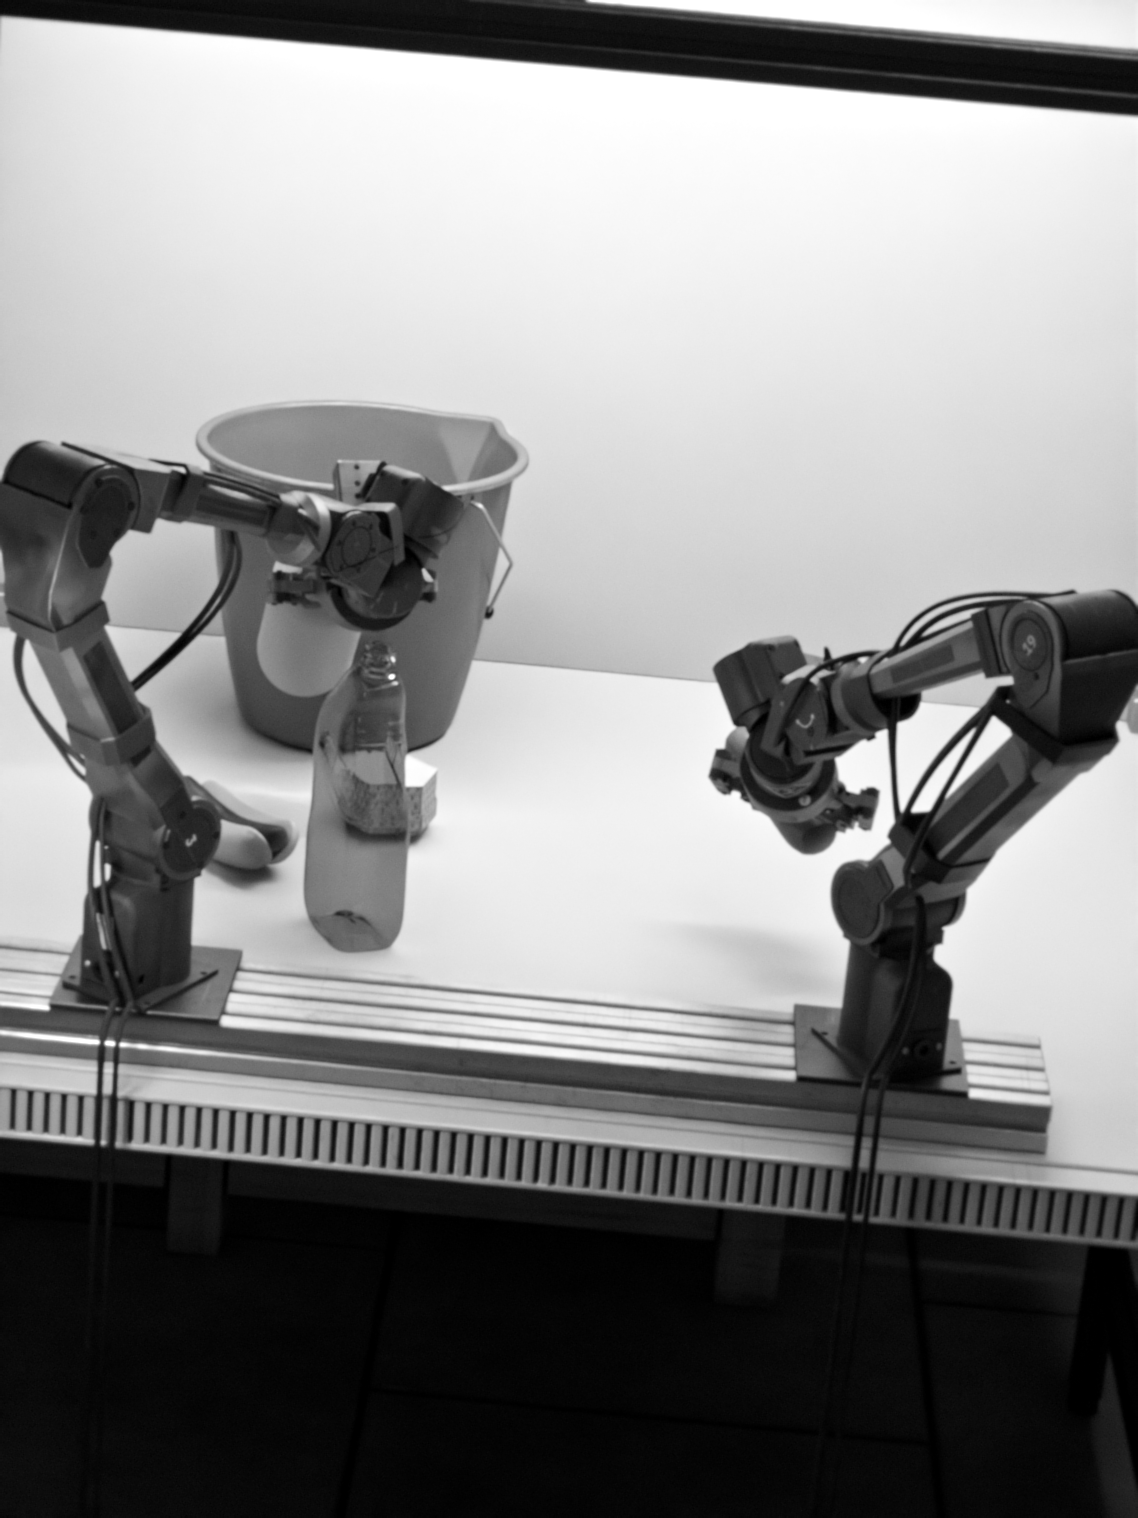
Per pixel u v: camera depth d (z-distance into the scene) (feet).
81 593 7.799
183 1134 8.245
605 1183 8.220
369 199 10.934
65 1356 11.847
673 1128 8.262
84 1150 12.460
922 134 10.766
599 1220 12.440
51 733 8.291
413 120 10.846
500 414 11.132
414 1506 11.143
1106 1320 11.351
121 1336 12.001
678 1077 8.262
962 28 10.655
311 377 11.130
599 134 10.826
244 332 11.096
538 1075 8.307
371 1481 11.262
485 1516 11.120
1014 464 11.083
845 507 11.162
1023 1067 8.429
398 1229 12.905
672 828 10.101
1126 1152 8.315
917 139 10.772
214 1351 11.954
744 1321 12.440
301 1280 12.469
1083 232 10.833
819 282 10.933
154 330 11.111
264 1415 11.588
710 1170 8.193
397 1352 12.046
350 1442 11.504
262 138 10.893
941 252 10.880
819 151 10.802
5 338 11.149
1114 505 11.107
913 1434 11.798
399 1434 11.546
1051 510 11.124
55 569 7.745
